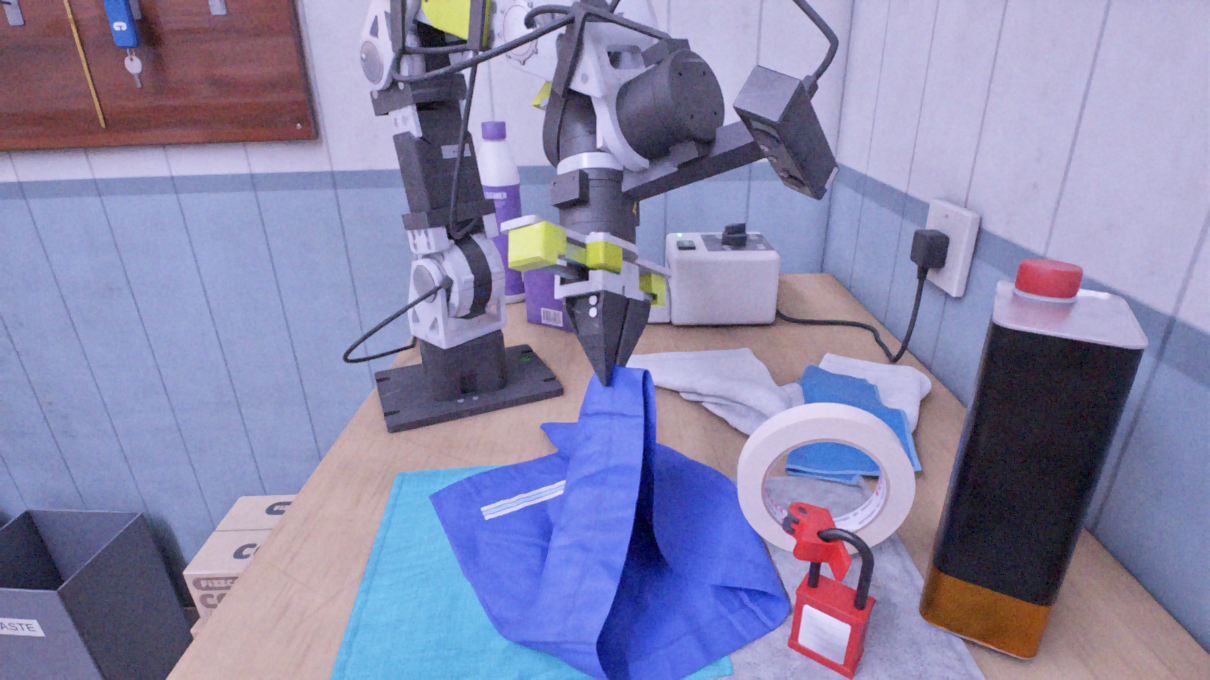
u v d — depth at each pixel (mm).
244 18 905
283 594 420
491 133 847
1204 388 369
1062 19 483
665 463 516
